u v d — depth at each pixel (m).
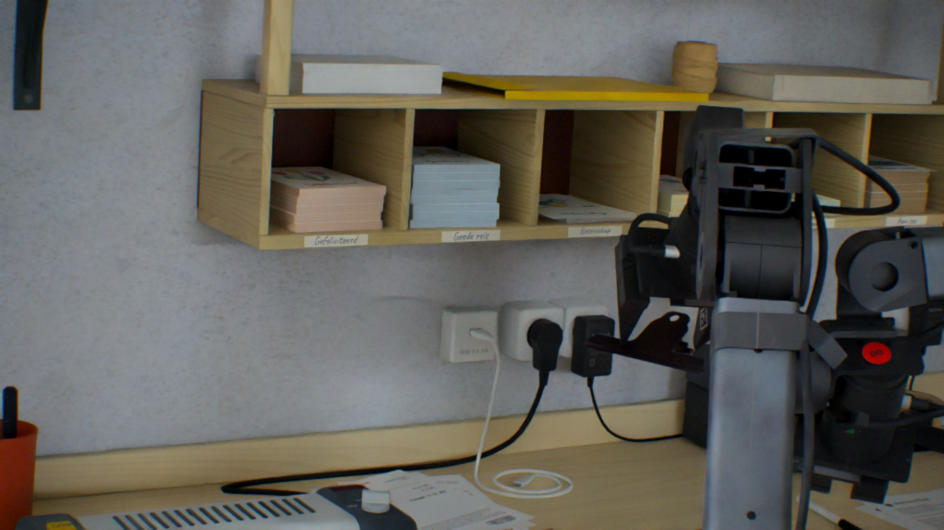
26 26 1.742
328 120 1.928
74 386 1.849
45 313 1.818
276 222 1.795
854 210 1.500
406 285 2.025
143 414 1.894
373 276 2.002
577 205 2.000
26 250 1.795
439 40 1.985
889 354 1.403
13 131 1.764
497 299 2.089
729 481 1.227
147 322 1.877
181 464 1.901
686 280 1.635
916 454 2.201
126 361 1.873
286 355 1.966
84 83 1.792
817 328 1.393
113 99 1.810
